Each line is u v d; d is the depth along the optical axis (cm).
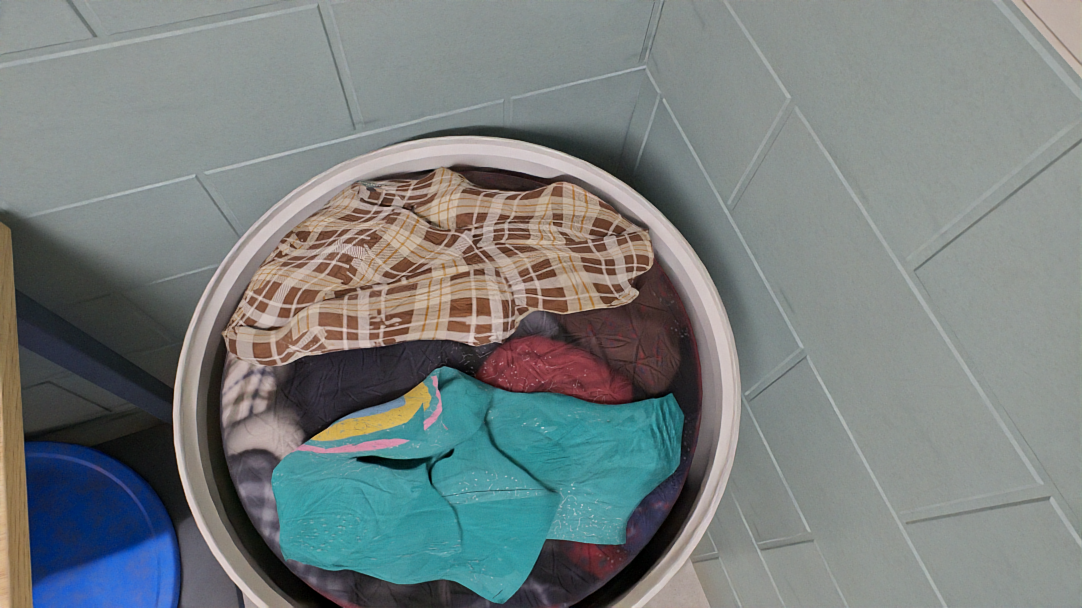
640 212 76.6
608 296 67.8
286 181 85.6
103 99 65.1
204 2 59.9
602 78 90.5
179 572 114.5
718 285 90.4
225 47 64.9
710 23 72.9
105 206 77.9
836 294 66.3
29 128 65.0
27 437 121.7
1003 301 47.8
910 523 65.9
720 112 76.6
